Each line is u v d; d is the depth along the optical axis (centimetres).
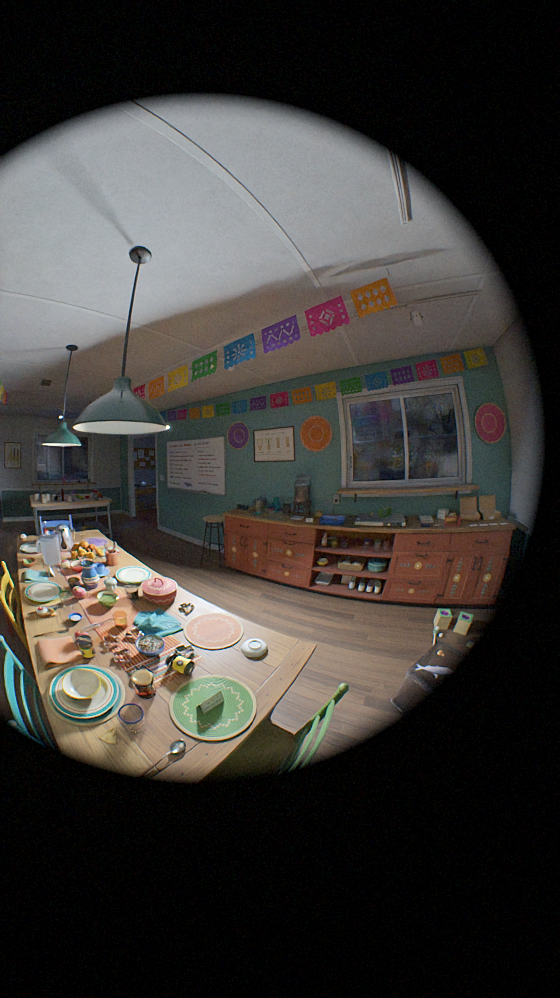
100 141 23.9
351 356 195.0
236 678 50.5
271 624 154.7
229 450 352.7
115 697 36.7
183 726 29.0
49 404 372.3
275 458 294.8
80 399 358.8
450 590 83.7
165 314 146.1
